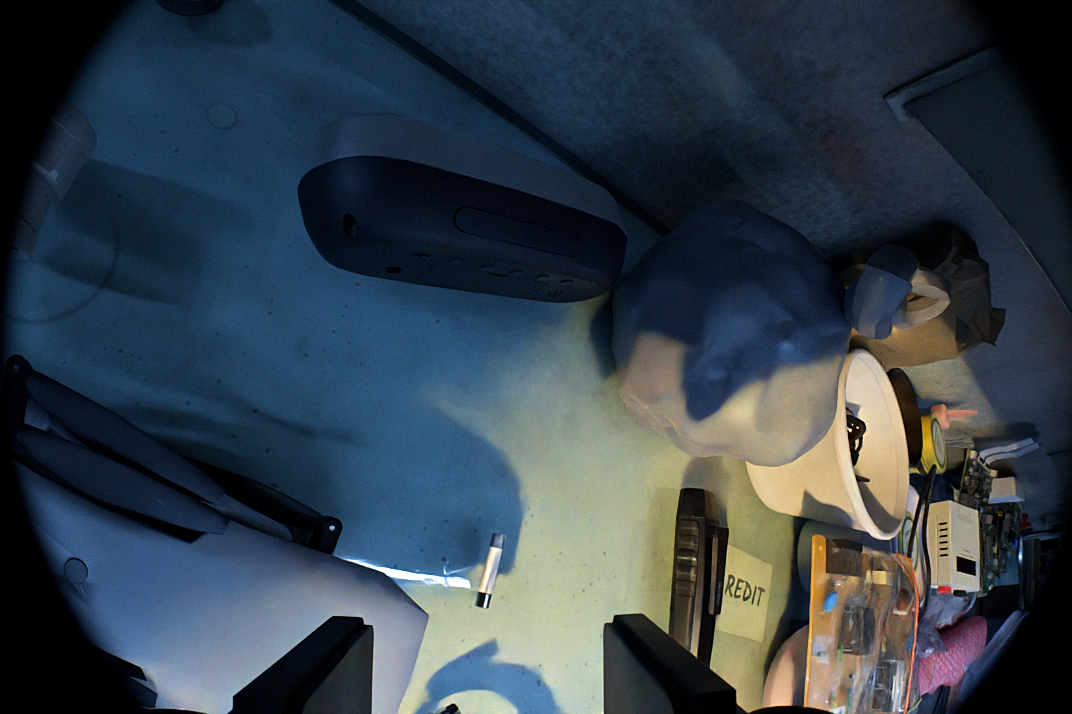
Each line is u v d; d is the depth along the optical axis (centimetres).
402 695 14.2
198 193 18.1
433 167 16.4
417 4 23.6
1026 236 16.2
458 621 20.9
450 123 26.8
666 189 33.1
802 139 27.0
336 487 19.1
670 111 27.2
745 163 29.6
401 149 15.9
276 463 17.9
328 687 5.6
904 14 19.0
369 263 17.8
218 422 17.0
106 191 15.9
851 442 36.0
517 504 24.2
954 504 47.2
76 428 10.0
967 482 57.5
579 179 21.5
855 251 34.9
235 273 18.4
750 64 23.5
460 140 17.6
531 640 22.9
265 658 11.8
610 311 31.7
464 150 17.5
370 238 15.9
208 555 11.6
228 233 18.5
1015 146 17.4
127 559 10.3
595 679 24.6
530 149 30.4
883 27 19.9
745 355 22.4
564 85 27.0
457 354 23.9
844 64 22.2
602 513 27.5
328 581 13.5
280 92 21.0
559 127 29.9
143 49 17.3
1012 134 17.6
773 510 38.9
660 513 30.4
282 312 19.3
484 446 23.7
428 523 21.1
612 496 28.2
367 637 7.6
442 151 16.8
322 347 20.0
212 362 17.3
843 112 24.7
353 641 7.0
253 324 18.5
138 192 16.6
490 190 17.6
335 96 22.7
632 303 26.4
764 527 37.5
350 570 14.2
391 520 20.2
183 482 11.4
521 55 25.6
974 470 58.0
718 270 23.1
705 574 26.6
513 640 22.3
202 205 18.1
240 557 12.1
